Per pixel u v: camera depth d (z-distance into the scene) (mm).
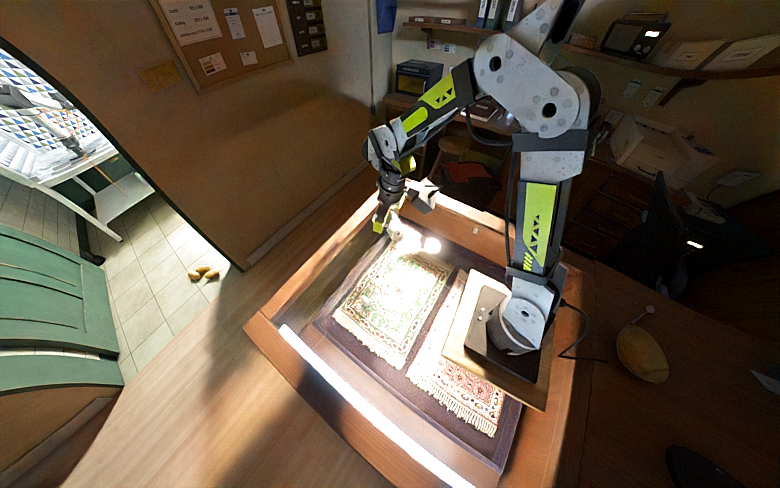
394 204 468
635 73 964
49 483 756
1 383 650
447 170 1447
